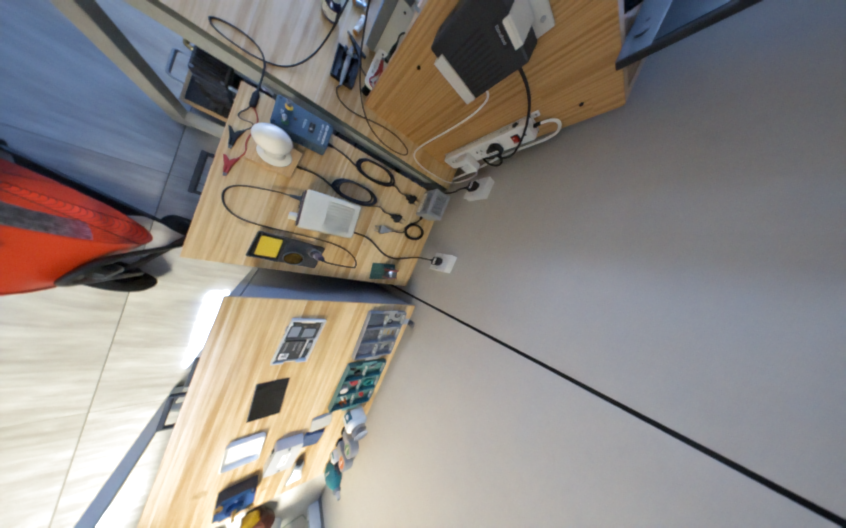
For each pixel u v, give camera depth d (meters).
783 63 0.269
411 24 0.331
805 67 0.255
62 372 0.771
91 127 0.653
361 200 0.566
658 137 0.345
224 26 0.339
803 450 0.193
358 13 0.436
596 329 0.333
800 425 0.197
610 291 0.334
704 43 0.336
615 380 0.300
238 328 0.401
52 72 0.591
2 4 0.528
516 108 0.402
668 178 0.321
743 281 0.244
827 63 0.244
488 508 0.375
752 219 0.251
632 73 0.335
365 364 0.604
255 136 0.323
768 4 0.294
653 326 0.287
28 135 0.599
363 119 0.506
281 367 0.478
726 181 0.276
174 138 0.756
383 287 0.973
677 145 0.324
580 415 0.318
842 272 0.203
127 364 0.867
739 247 0.253
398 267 0.718
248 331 0.413
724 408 0.229
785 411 0.204
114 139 0.684
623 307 0.317
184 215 0.831
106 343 0.814
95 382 0.829
